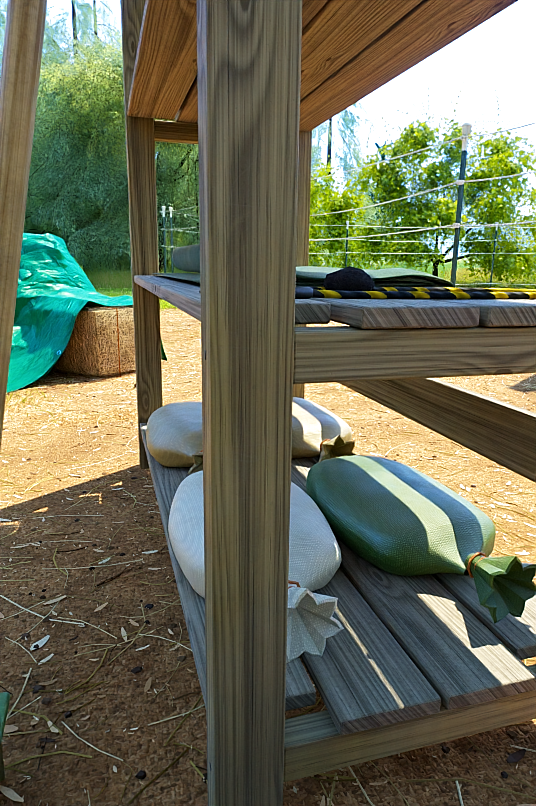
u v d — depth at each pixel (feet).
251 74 1.321
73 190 47.186
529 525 4.307
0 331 1.330
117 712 2.451
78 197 46.705
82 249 44.322
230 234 1.390
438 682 2.031
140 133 4.709
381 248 54.444
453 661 2.137
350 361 1.579
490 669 2.098
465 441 2.980
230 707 1.709
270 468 1.566
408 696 1.959
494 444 2.756
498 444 2.727
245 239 1.404
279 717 1.771
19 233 1.309
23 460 5.537
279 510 1.604
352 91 3.896
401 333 1.605
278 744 1.794
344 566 2.810
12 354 9.299
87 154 44.357
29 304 9.769
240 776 1.780
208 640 1.726
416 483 3.163
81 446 5.977
